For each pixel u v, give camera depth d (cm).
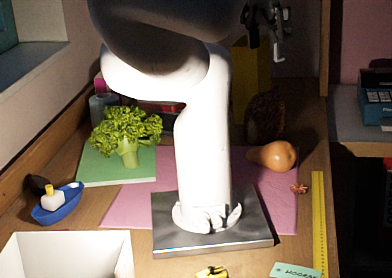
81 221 109.8
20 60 139.8
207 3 60.7
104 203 115.4
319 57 170.0
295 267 92.5
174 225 103.4
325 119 146.5
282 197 112.9
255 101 134.4
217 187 99.1
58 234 84.8
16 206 116.7
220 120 94.7
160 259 97.2
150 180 122.4
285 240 99.8
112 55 82.3
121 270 78.1
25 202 117.9
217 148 96.3
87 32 167.9
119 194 118.3
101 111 145.2
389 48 168.7
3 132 121.5
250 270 92.9
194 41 76.3
